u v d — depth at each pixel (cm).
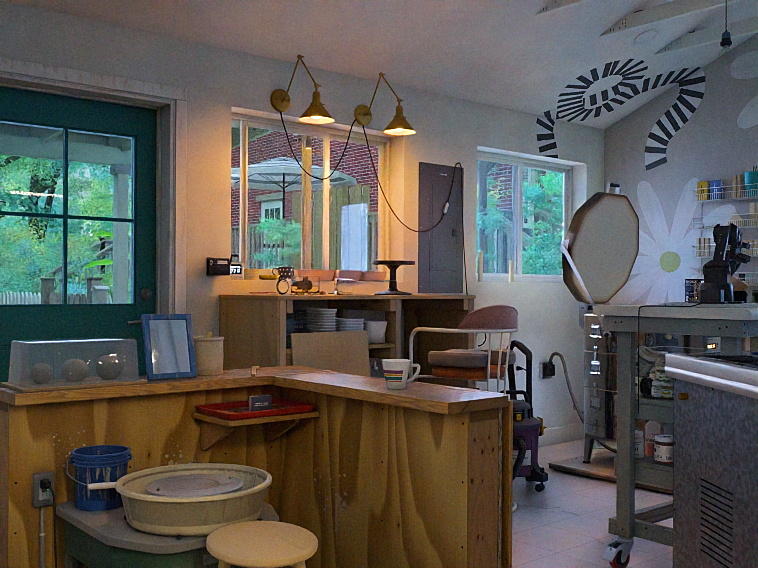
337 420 321.5
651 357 342.9
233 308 421.4
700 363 230.9
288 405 342.5
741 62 566.6
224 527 239.8
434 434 280.7
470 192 553.2
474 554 271.7
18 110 381.0
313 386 316.4
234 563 219.3
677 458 251.2
